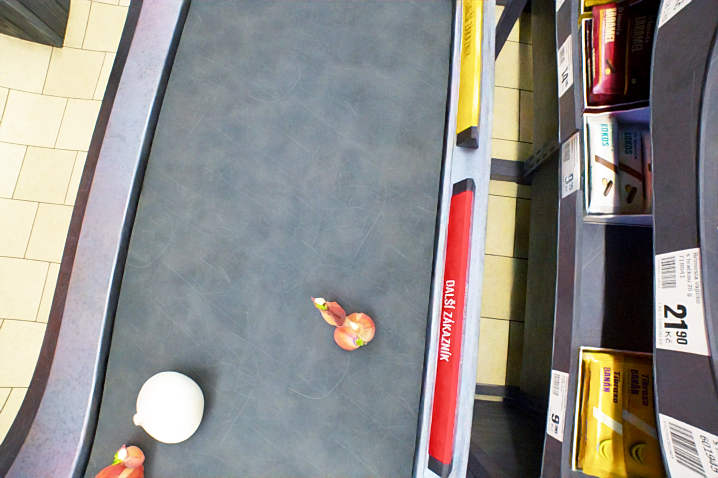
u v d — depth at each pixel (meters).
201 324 0.557
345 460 0.524
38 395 0.536
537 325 1.161
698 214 0.259
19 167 1.469
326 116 0.610
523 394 1.154
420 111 0.610
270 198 0.588
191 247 0.576
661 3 0.330
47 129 1.496
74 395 0.521
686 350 0.256
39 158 1.475
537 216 1.255
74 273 0.551
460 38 0.611
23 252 1.411
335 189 0.589
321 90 0.617
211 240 0.578
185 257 0.574
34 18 1.458
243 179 0.593
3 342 1.355
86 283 0.548
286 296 0.563
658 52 0.319
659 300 0.282
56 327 0.552
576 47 0.463
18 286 1.389
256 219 0.582
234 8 0.646
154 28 0.619
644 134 0.443
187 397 0.476
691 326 0.254
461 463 0.510
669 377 0.266
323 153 0.599
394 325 0.554
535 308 1.190
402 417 0.533
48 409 0.518
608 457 0.356
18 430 0.529
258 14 0.643
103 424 0.533
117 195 0.570
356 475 0.521
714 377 0.241
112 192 0.571
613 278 0.439
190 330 0.556
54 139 1.489
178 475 0.521
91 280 0.549
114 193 0.571
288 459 0.525
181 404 0.468
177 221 0.583
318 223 0.581
